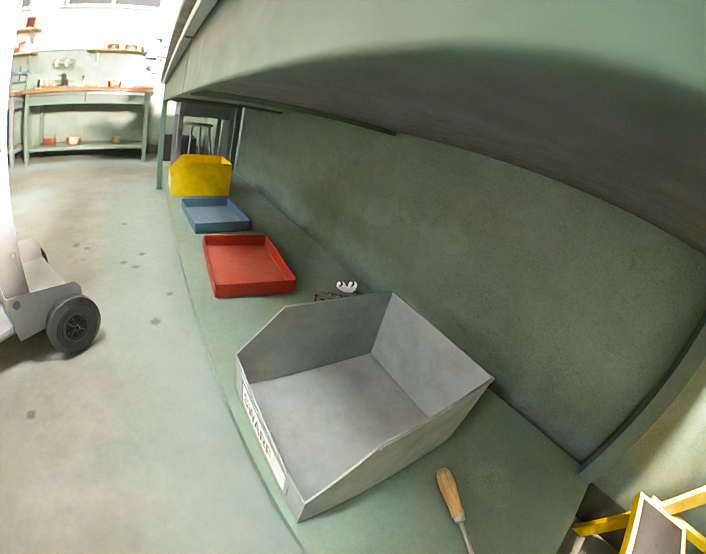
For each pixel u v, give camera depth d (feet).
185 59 1.724
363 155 3.672
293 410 1.774
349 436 1.685
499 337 2.393
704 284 1.033
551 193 1.946
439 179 2.799
